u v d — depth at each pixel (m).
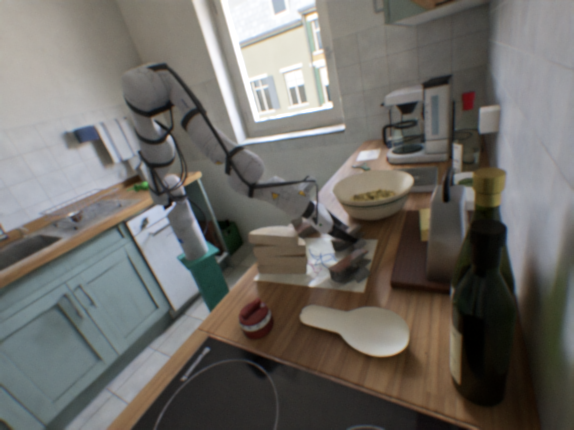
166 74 0.667
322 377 0.469
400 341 0.487
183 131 2.511
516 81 0.567
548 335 0.332
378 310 0.544
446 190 0.490
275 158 2.180
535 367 0.384
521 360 0.424
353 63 1.600
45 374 1.377
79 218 1.605
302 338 0.555
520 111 0.521
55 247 1.382
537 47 0.412
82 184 1.994
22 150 1.717
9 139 1.667
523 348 0.439
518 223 0.516
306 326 0.579
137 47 2.291
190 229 1.056
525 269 0.454
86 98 2.004
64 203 1.905
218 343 0.587
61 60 1.875
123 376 1.722
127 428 0.478
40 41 1.780
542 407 0.349
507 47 0.693
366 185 1.002
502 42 0.784
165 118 2.539
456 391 0.408
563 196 0.294
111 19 2.136
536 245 0.393
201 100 2.245
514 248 0.548
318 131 1.923
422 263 0.635
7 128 1.659
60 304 1.417
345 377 0.465
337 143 1.880
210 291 1.158
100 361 1.581
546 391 0.335
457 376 0.390
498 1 0.899
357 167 1.335
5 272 1.248
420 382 0.431
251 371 0.510
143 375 1.693
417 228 0.760
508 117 0.654
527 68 0.472
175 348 1.822
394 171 0.944
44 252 1.357
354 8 1.472
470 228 0.301
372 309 0.550
